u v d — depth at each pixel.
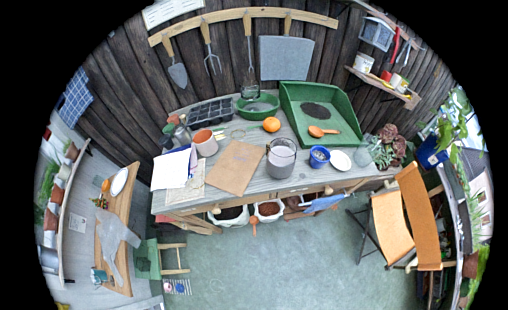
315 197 0.954
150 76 0.283
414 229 0.425
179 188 0.426
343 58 0.336
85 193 0.367
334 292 0.960
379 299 0.869
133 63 0.163
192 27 0.142
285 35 0.245
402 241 0.687
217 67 0.382
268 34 0.253
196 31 0.174
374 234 1.112
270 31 0.238
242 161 0.447
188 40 0.202
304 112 0.534
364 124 0.817
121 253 0.399
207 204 0.430
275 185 0.421
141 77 0.259
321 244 1.113
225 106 0.529
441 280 0.376
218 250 1.116
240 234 1.160
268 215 1.029
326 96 0.548
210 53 0.281
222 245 1.130
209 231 0.826
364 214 1.186
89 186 0.405
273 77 0.457
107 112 0.287
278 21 0.187
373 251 0.993
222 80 0.456
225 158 0.454
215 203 0.471
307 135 0.488
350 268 1.023
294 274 1.038
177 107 0.520
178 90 0.428
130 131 0.501
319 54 0.344
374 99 0.561
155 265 0.659
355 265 1.028
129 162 0.721
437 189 0.551
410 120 0.644
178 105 0.512
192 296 0.969
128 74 0.197
